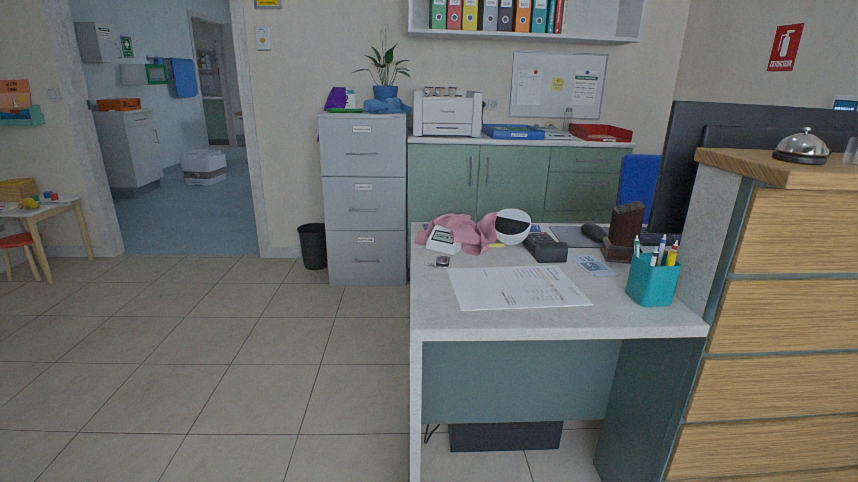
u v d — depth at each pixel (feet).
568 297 3.103
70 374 5.663
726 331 2.751
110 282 8.291
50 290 7.884
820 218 2.483
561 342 3.945
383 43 8.161
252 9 7.825
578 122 8.890
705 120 3.174
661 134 9.062
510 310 2.921
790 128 3.173
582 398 4.207
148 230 11.148
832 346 2.852
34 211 7.684
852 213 2.482
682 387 3.060
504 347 3.934
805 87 5.659
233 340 6.585
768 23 6.259
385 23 8.034
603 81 8.566
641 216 3.597
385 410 5.278
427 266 3.579
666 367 3.266
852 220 2.499
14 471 4.178
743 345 2.802
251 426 4.956
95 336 6.535
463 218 4.006
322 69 8.277
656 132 9.041
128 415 5.021
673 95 8.755
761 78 6.434
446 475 4.409
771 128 3.161
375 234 8.014
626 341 3.902
